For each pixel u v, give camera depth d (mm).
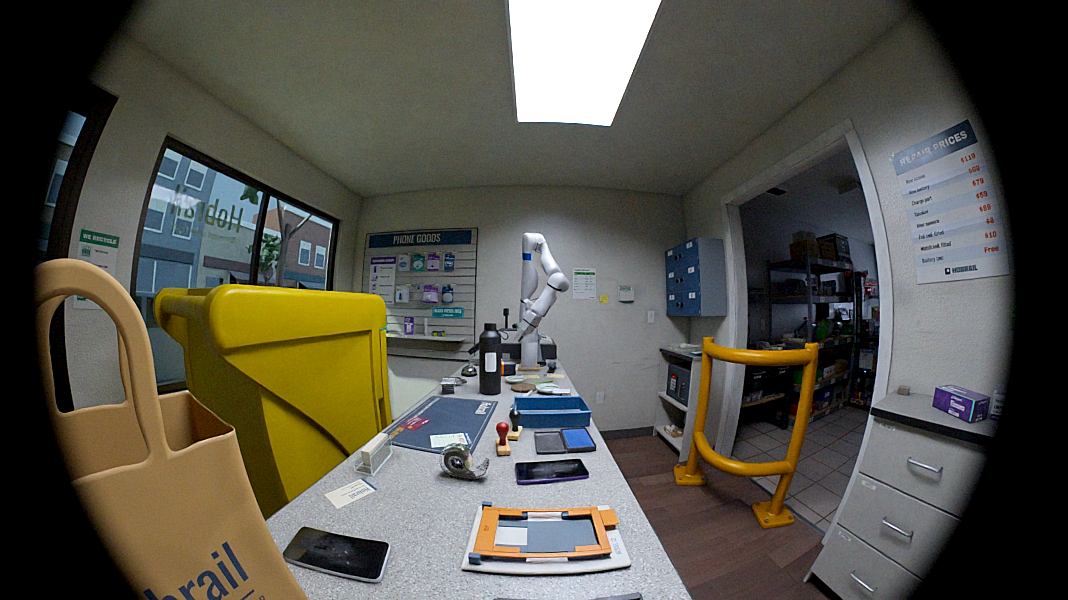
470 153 1823
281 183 1334
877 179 426
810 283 1661
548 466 480
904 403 252
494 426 702
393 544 240
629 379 2267
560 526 299
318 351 615
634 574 198
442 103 1247
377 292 2349
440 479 426
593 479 437
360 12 555
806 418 789
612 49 807
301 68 726
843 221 1877
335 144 1452
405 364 2325
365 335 848
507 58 947
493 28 766
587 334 2301
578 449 550
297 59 663
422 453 517
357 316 787
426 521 303
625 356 2281
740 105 974
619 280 2321
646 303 2303
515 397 830
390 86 1042
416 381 2313
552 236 2358
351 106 1122
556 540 270
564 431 643
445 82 1081
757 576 463
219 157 766
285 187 1381
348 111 1157
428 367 2318
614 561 221
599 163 1929
